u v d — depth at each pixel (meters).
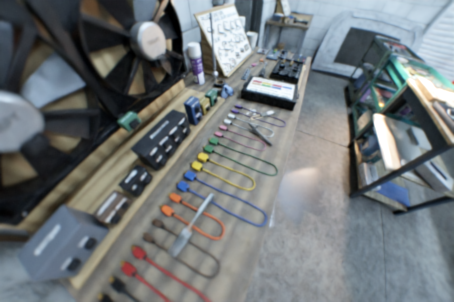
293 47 2.929
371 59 2.299
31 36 0.172
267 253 1.007
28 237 0.372
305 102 2.099
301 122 1.834
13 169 0.250
